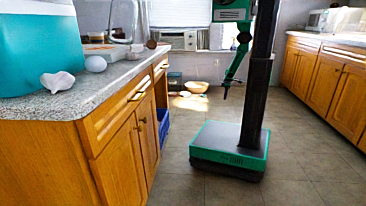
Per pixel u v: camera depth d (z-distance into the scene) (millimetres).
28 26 478
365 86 1365
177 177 1332
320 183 1257
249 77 1075
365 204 1110
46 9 533
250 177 1240
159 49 1208
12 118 428
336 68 1628
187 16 2773
